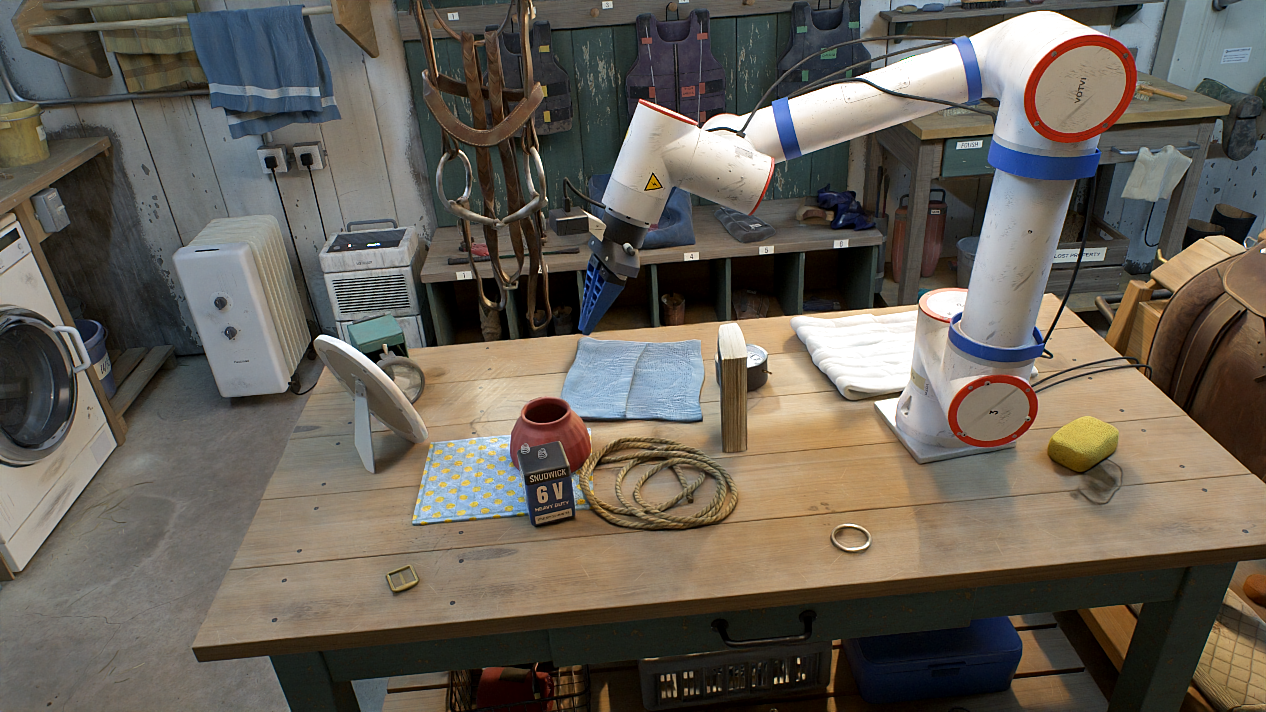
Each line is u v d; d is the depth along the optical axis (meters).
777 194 3.266
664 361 1.641
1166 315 1.607
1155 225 3.466
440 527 1.274
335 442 1.481
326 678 1.214
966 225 3.407
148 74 2.792
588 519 1.270
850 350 1.598
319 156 3.041
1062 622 2.055
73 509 2.656
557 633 1.185
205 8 2.822
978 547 1.173
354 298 3.090
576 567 1.186
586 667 1.551
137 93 2.916
